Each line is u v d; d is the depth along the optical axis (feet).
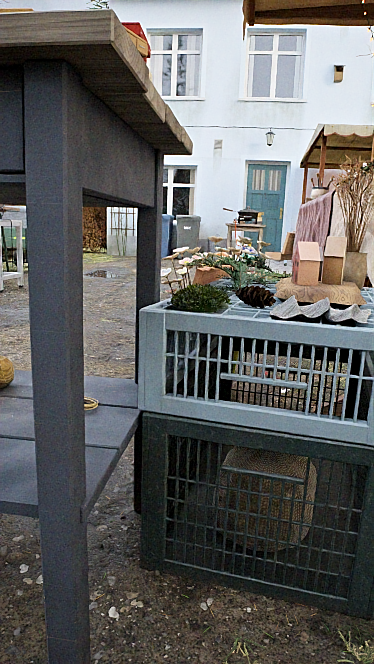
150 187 2.600
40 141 1.307
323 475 3.716
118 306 11.518
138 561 2.716
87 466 1.935
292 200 30.258
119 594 2.455
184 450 3.329
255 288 2.546
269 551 2.742
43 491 1.564
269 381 2.236
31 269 1.394
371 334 2.051
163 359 2.369
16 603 2.352
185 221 29.689
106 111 1.722
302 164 29.379
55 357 1.449
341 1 10.010
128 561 2.712
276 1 9.841
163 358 2.367
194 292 2.419
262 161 30.404
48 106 1.283
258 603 2.432
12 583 2.488
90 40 1.143
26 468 1.893
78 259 1.471
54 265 1.383
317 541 2.897
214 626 2.274
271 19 10.725
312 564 2.685
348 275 3.561
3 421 2.333
